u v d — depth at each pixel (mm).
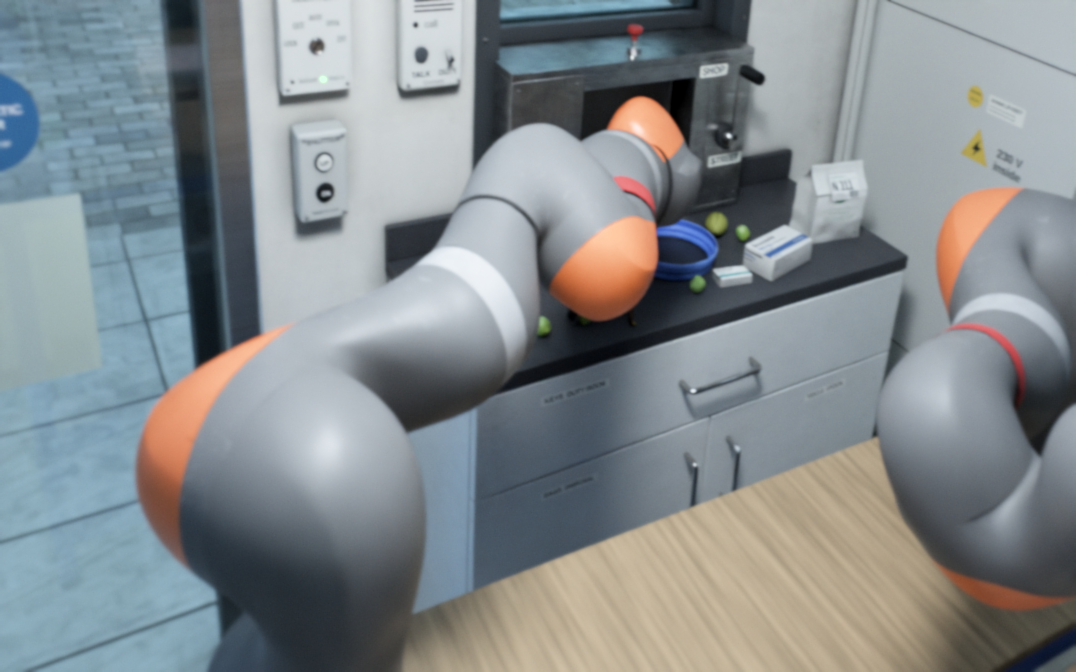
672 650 1161
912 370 934
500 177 1031
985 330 1003
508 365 939
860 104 2316
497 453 1562
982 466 883
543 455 1621
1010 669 1219
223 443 729
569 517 1706
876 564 1317
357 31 1614
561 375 1586
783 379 1917
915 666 1179
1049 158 1912
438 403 906
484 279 929
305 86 1561
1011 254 1175
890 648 1198
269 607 725
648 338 1667
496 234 974
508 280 945
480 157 1821
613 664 1135
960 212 1280
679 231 1969
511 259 963
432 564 1792
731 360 1809
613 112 2224
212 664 845
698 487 1881
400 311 880
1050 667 2368
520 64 1767
